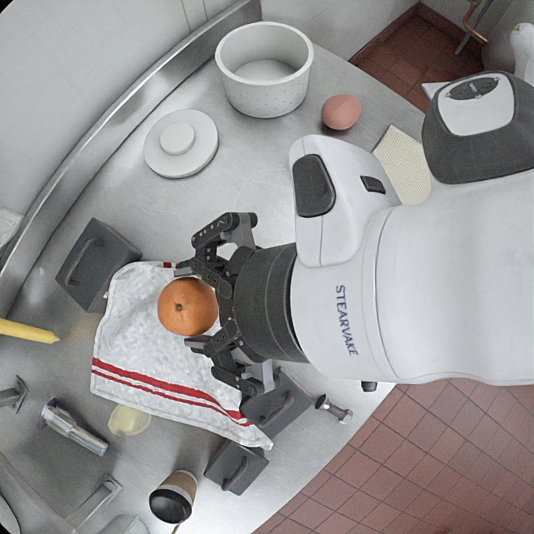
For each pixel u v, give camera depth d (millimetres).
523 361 88
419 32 1493
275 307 174
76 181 490
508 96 107
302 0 668
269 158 527
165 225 515
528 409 1236
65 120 412
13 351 491
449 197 125
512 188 99
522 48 417
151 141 519
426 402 1260
